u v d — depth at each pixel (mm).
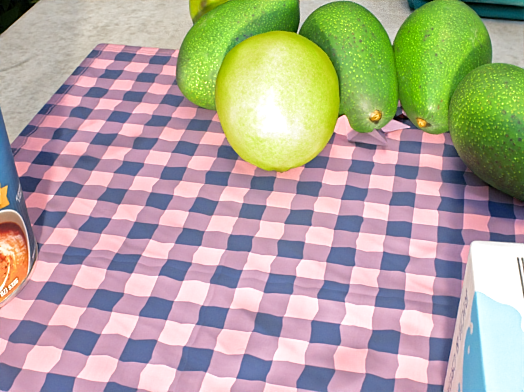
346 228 374
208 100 440
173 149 432
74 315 331
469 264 235
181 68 439
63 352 314
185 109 467
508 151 360
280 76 369
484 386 195
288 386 298
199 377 302
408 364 305
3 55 532
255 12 434
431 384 297
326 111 381
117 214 386
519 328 208
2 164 316
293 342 316
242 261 356
